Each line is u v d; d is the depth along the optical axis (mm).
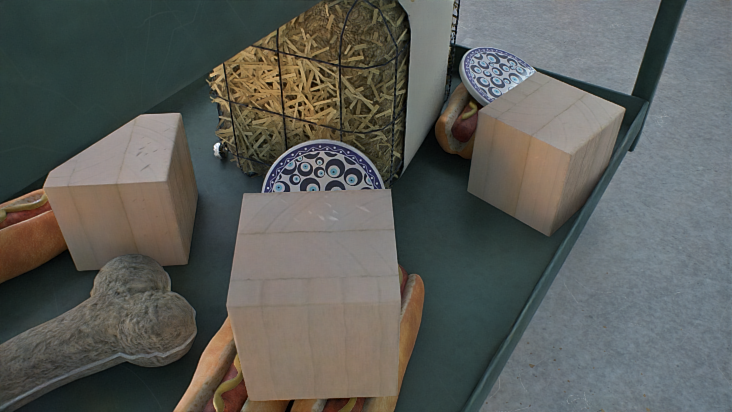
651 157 902
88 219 499
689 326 688
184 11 86
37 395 426
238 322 341
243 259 357
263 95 531
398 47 503
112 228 507
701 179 867
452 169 634
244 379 377
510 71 670
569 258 760
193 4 87
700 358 658
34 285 523
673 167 886
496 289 522
